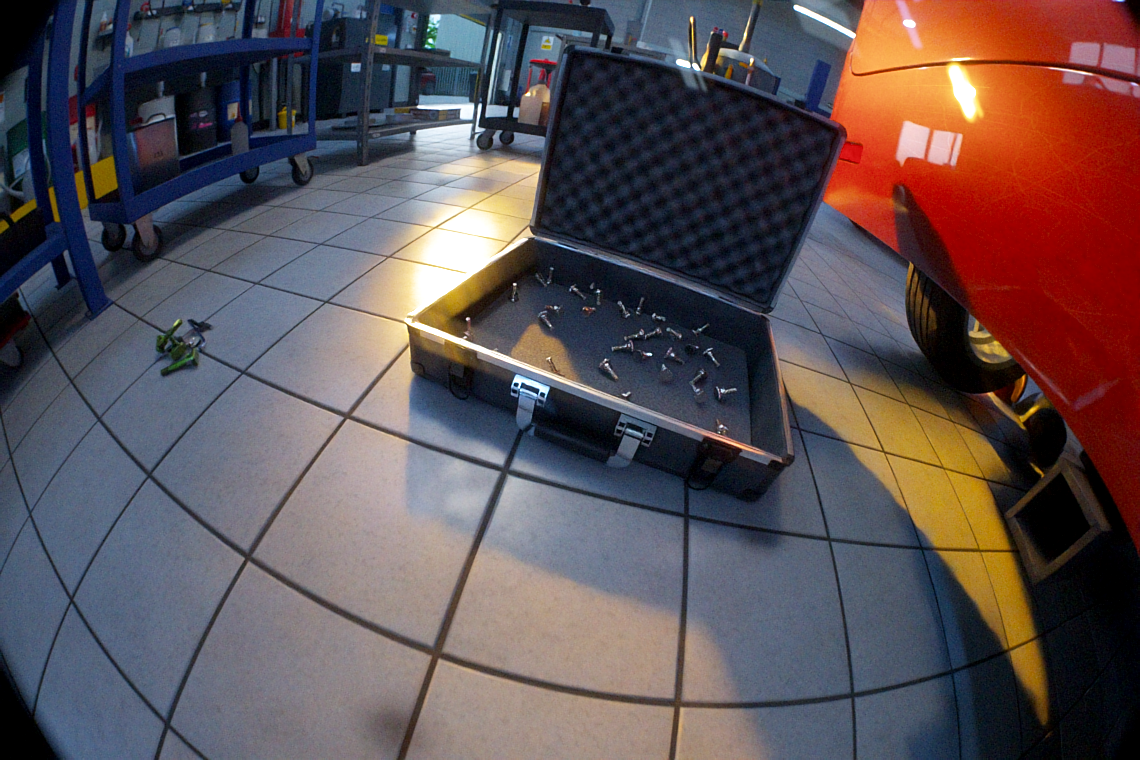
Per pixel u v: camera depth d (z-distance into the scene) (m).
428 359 0.425
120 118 0.251
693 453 0.382
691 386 0.530
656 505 0.385
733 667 0.258
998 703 0.169
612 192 0.606
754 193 0.531
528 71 8.285
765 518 0.394
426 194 1.043
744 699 0.234
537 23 1.572
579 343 0.562
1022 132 0.144
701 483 0.405
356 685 0.191
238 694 0.141
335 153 1.481
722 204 0.558
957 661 0.238
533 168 1.591
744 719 0.220
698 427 0.368
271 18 1.863
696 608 0.302
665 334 0.634
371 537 0.290
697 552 0.349
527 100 1.703
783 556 0.356
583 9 1.275
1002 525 0.430
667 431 0.376
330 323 0.496
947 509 0.447
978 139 0.208
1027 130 0.137
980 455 0.600
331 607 0.232
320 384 0.406
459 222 0.889
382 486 0.331
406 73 4.568
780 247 0.569
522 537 0.329
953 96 0.229
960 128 0.232
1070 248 0.120
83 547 0.127
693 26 1.291
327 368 0.428
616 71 0.480
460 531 0.319
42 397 0.176
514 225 0.933
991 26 0.126
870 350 0.852
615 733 0.207
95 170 0.756
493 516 0.339
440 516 0.325
